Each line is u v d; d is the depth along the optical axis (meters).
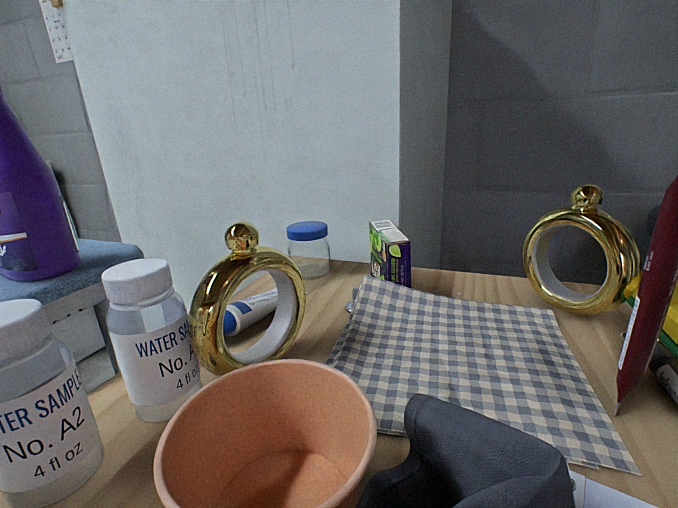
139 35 0.581
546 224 0.348
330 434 0.202
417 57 0.533
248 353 0.287
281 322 0.307
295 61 0.496
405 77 0.477
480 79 0.842
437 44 0.681
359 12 0.444
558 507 0.146
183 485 0.161
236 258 0.251
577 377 0.264
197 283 0.721
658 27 0.698
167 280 0.234
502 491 0.132
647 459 0.202
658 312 0.206
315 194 0.551
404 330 0.333
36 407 0.179
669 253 0.194
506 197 0.903
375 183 0.509
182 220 0.680
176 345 0.239
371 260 0.450
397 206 0.507
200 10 0.526
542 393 0.248
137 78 0.611
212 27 0.527
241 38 0.515
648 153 0.767
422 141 0.625
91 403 0.270
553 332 0.320
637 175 0.787
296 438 0.212
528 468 0.158
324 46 0.474
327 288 0.439
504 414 0.233
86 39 0.626
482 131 0.876
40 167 0.283
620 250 0.293
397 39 0.438
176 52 0.565
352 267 0.499
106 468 0.216
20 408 0.175
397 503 0.181
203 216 0.656
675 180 0.184
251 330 0.356
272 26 0.492
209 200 0.638
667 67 0.712
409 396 0.253
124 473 0.212
